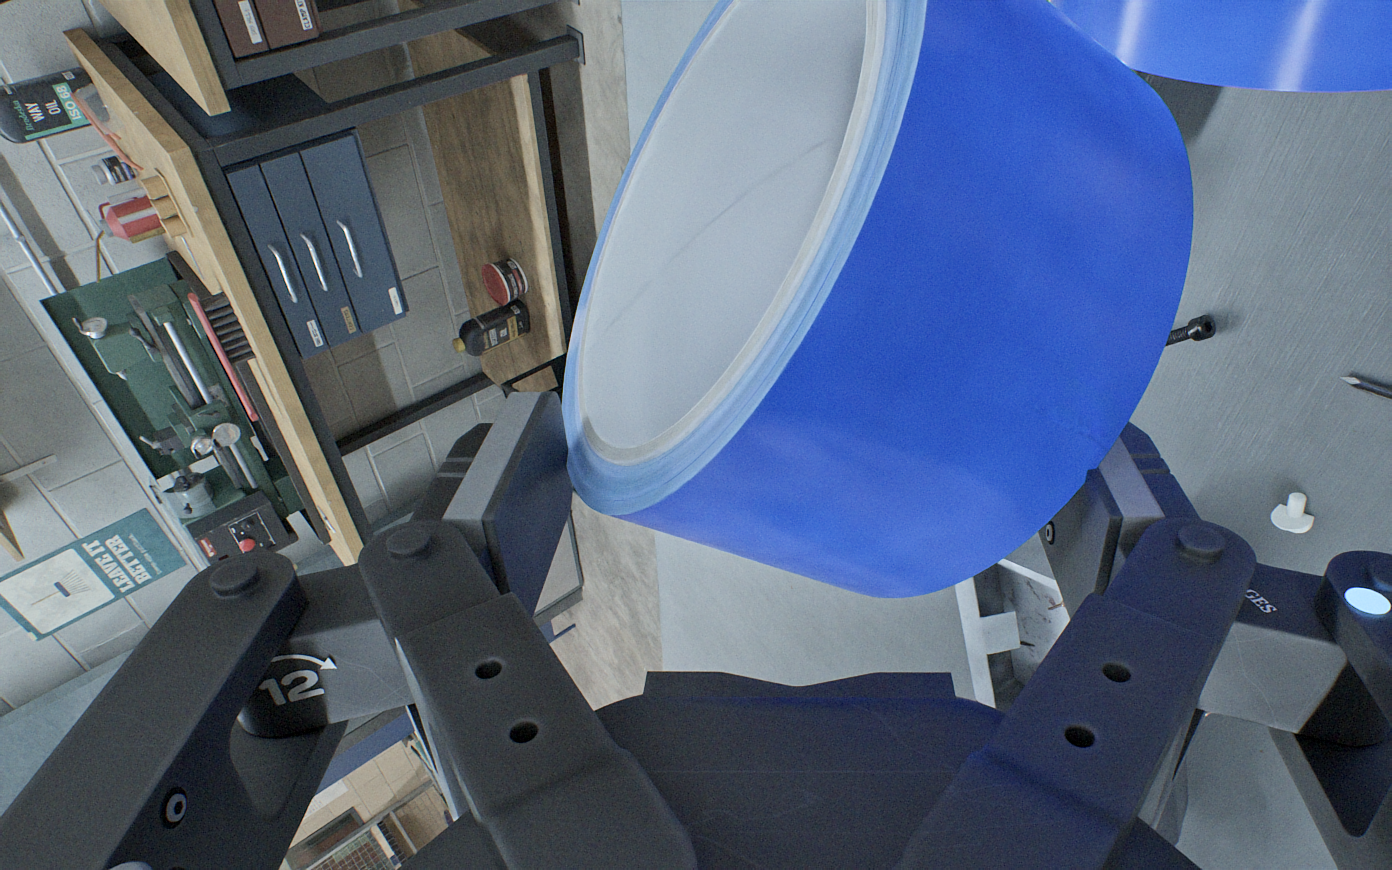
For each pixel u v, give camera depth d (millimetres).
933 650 536
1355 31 167
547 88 2309
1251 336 299
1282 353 294
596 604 4146
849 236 97
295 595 107
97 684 2734
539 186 2247
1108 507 115
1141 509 114
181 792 85
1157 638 87
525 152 2208
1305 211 269
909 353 104
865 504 118
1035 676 83
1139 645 86
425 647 89
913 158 97
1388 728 105
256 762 109
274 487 2601
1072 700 81
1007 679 483
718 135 170
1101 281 112
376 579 105
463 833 79
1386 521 294
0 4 1752
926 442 112
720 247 181
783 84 164
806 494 116
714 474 111
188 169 1679
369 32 1777
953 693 91
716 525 124
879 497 118
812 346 100
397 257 2797
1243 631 103
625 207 171
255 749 110
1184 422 334
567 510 154
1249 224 283
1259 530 331
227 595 103
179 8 1531
